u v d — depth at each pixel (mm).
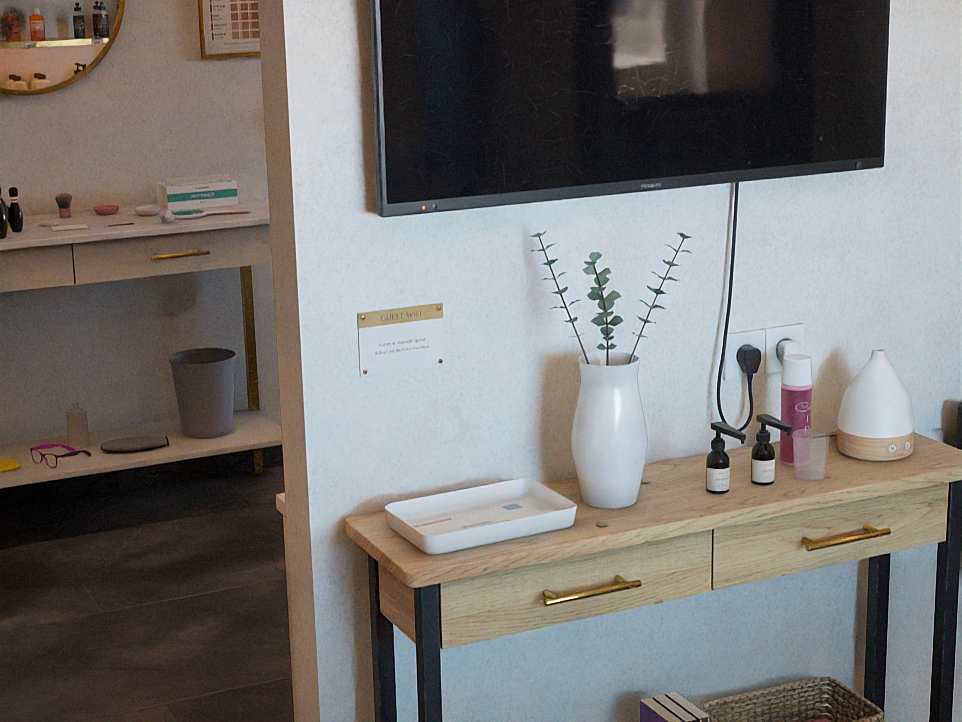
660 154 2788
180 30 5106
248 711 3814
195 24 5122
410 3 2543
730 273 2949
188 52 5131
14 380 5124
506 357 2820
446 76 2595
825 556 2872
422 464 2796
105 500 5254
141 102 5104
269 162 2681
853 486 2831
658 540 2715
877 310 3135
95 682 3980
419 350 2743
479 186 2660
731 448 3061
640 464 2740
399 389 2748
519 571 2615
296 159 2586
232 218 4876
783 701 3156
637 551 2702
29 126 4978
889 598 3305
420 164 2608
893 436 2937
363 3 2577
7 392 5123
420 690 2600
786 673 3235
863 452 2952
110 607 4420
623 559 2694
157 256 4755
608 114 2730
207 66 5166
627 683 3077
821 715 3190
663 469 2942
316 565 2754
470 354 2790
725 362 3004
